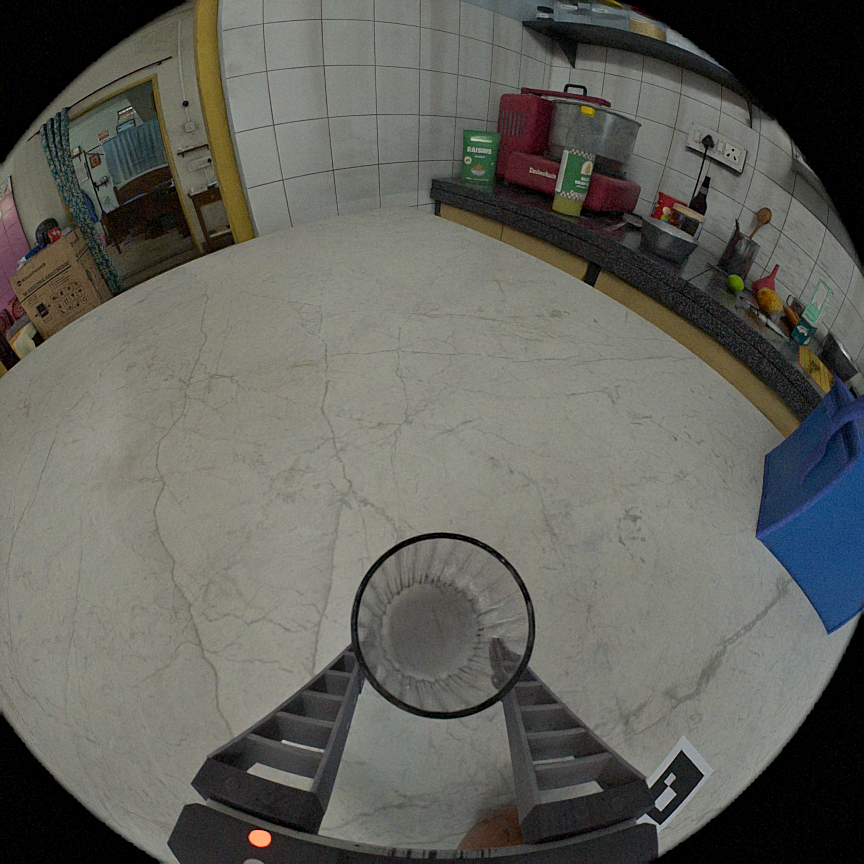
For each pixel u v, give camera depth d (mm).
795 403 334
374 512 227
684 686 137
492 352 341
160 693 140
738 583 174
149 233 3723
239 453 258
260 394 302
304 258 516
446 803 113
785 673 107
